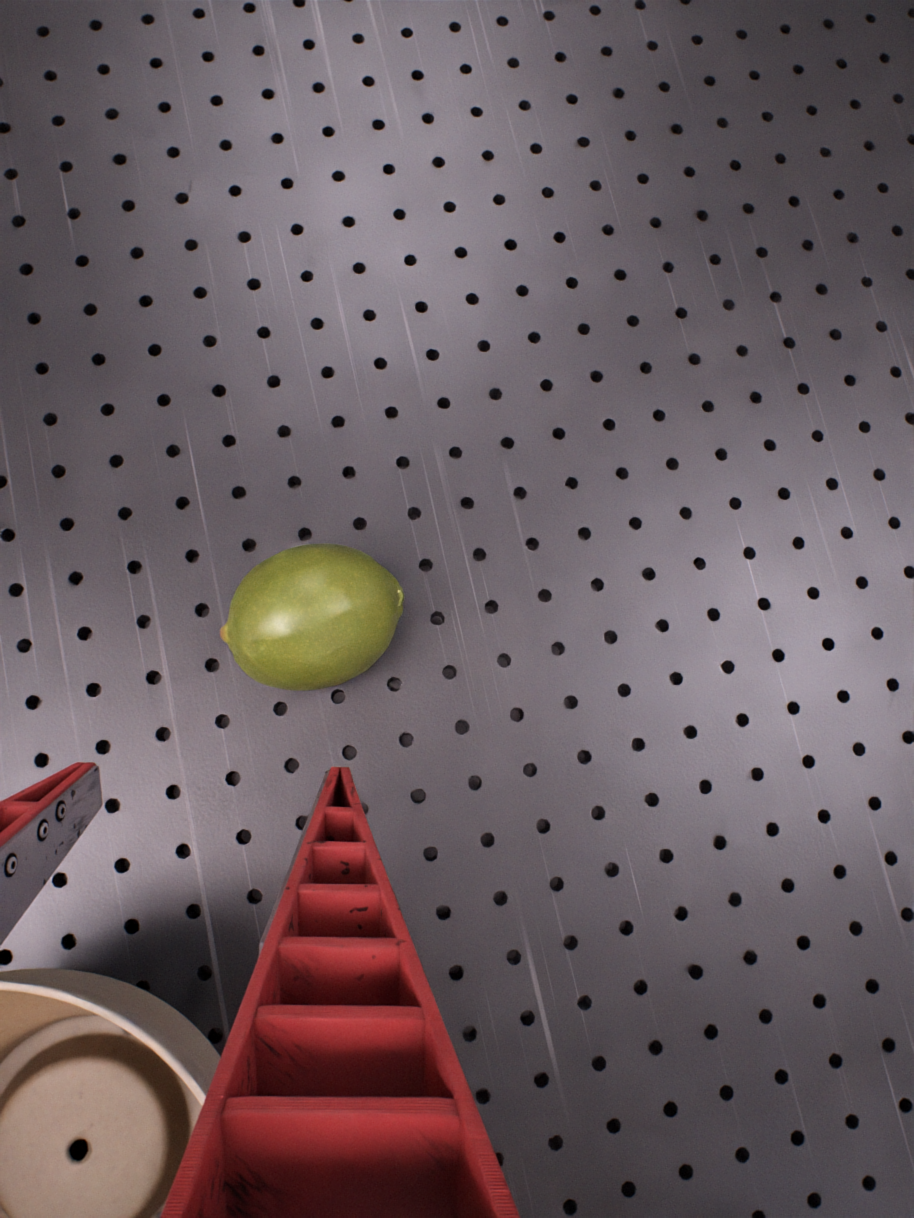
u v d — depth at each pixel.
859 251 0.424
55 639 0.357
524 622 0.376
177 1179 0.078
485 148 0.415
